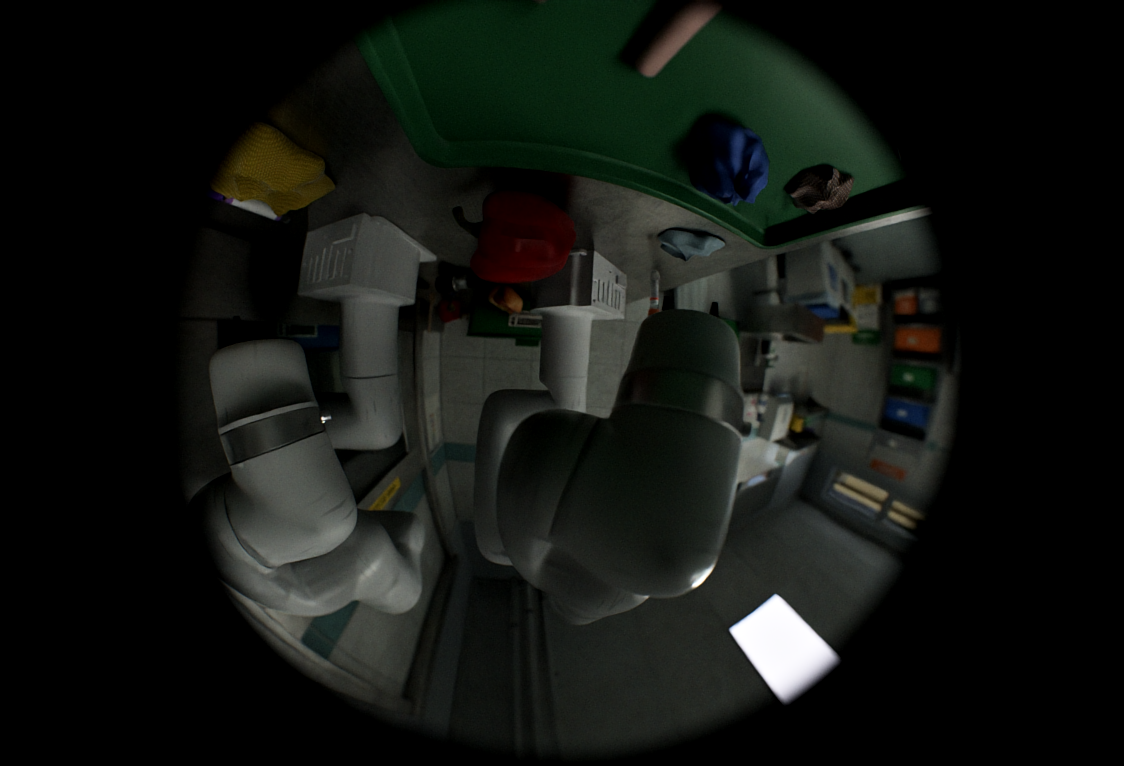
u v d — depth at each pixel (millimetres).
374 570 102
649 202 132
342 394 199
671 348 107
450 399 838
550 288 276
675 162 83
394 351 226
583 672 479
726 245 164
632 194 127
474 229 140
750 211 102
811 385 1280
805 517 1220
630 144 78
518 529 84
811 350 1217
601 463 78
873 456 796
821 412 1009
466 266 309
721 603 752
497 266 148
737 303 994
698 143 64
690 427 73
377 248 149
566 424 95
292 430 70
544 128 72
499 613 818
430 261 273
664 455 72
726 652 419
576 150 88
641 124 63
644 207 140
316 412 96
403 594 131
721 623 614
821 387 1341
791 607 490
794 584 637
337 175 70
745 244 150
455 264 296
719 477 63
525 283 417
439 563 605
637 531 61
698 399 77
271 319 73
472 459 886
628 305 897
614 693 353
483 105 54
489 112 59
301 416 79
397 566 135
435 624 367
